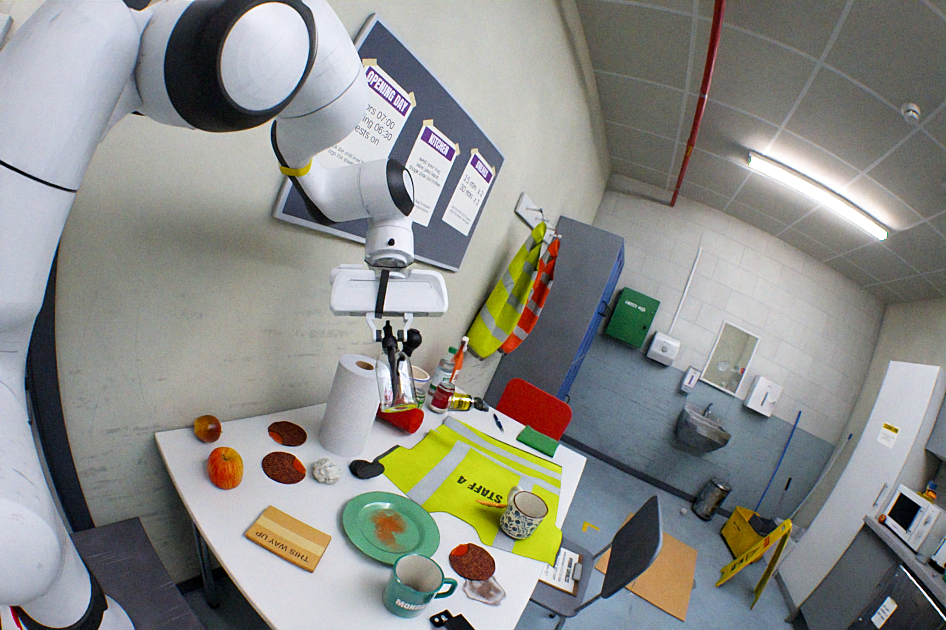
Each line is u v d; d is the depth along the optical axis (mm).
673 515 2264
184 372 516
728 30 844
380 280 541
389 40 581
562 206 2127
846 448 1754
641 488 2633
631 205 2984
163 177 362
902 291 1374
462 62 822
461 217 1155
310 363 842
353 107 293
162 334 453
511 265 1563
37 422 212
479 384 2136
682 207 2772
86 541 177
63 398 270
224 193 477
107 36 56
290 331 745
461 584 497
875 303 1806
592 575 1417
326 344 871
